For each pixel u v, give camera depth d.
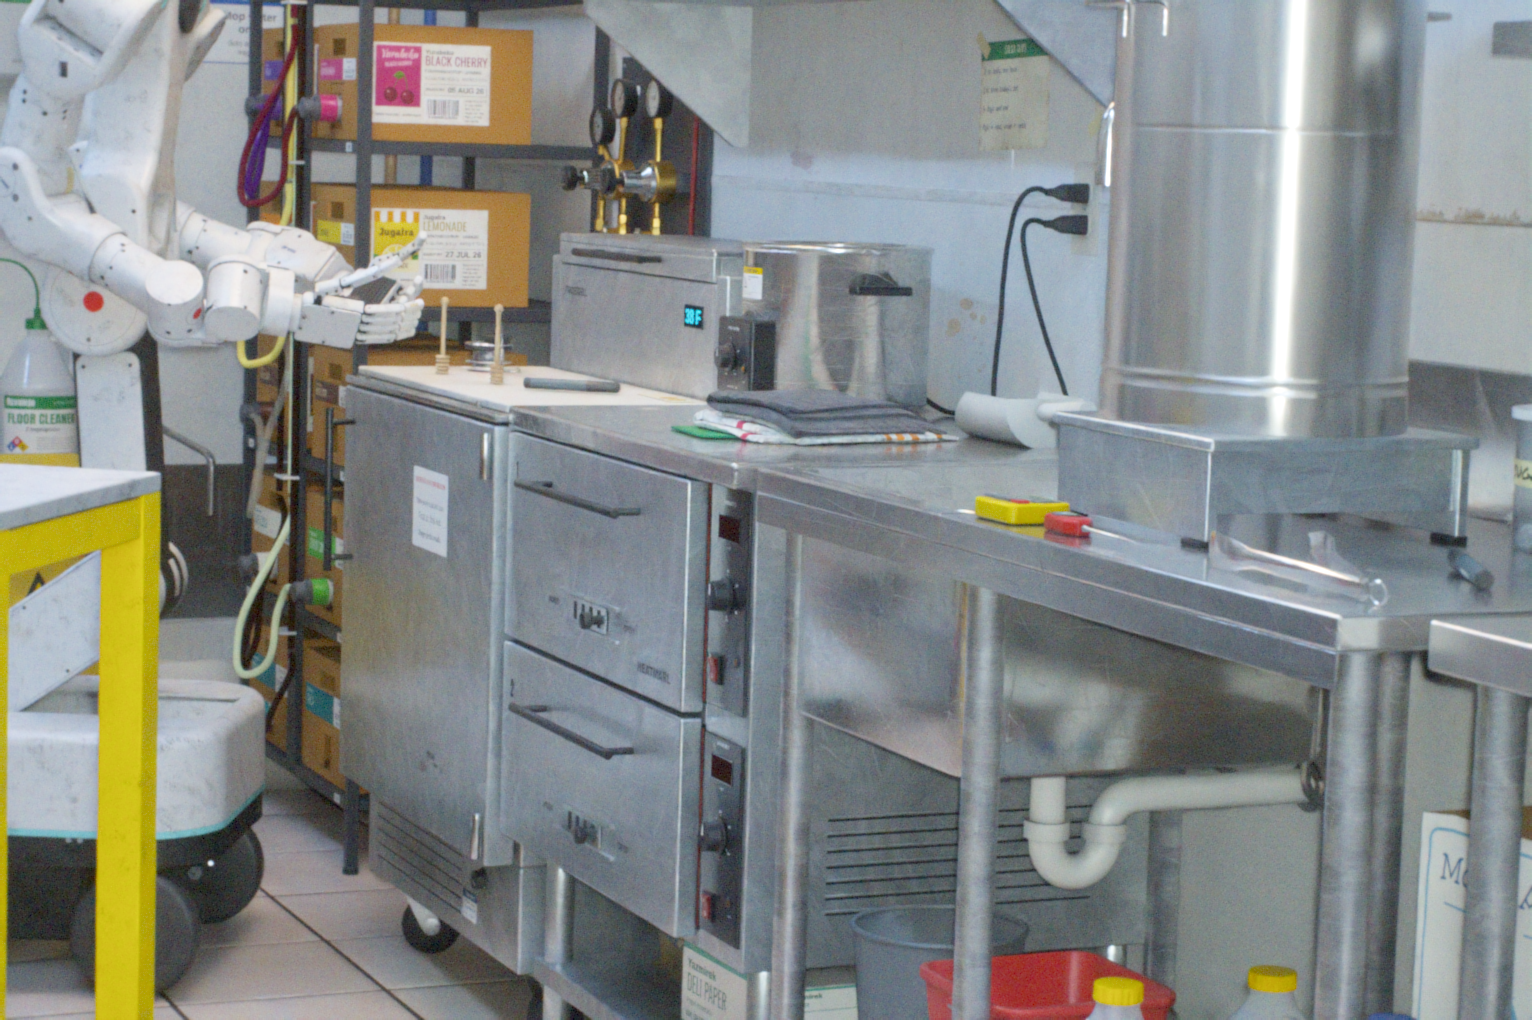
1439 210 3.483
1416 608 2.682
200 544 6.682
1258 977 3.246
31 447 6.363
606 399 4.521
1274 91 3.040
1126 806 3.609
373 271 4.610
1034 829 3.575
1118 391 3.186
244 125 6.624
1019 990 3.571
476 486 4.452
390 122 5.529
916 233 4.597
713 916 3.832
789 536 3.651
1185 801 3.639
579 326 5.003
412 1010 4.756
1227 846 3.881
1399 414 3.125
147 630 2.937
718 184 5.224
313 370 5.765
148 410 4.880
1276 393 3.066
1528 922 3.069
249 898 5.200
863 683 3.504
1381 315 3.085
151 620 2.945
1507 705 2.589
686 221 5.330
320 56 5.703
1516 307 3.364
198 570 6.686
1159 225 3.121
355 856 5.592
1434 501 3.138
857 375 4.264
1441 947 3.197
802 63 4.938
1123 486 3.170
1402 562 2.984
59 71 4.607
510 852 4.459
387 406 4.807
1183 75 3.089
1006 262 4.145
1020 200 4.124
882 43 4.690
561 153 5.596
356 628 4.963
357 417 4.942
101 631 2.933
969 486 3.748
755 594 3.728
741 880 3.770
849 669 3.535
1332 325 3.061
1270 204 3.051
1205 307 3.087
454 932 5.068
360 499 4.934
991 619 3.251
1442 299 3.479
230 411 6.678
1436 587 2.818
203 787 4.768
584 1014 4.760
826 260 4.246
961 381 4.480
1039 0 3.853
